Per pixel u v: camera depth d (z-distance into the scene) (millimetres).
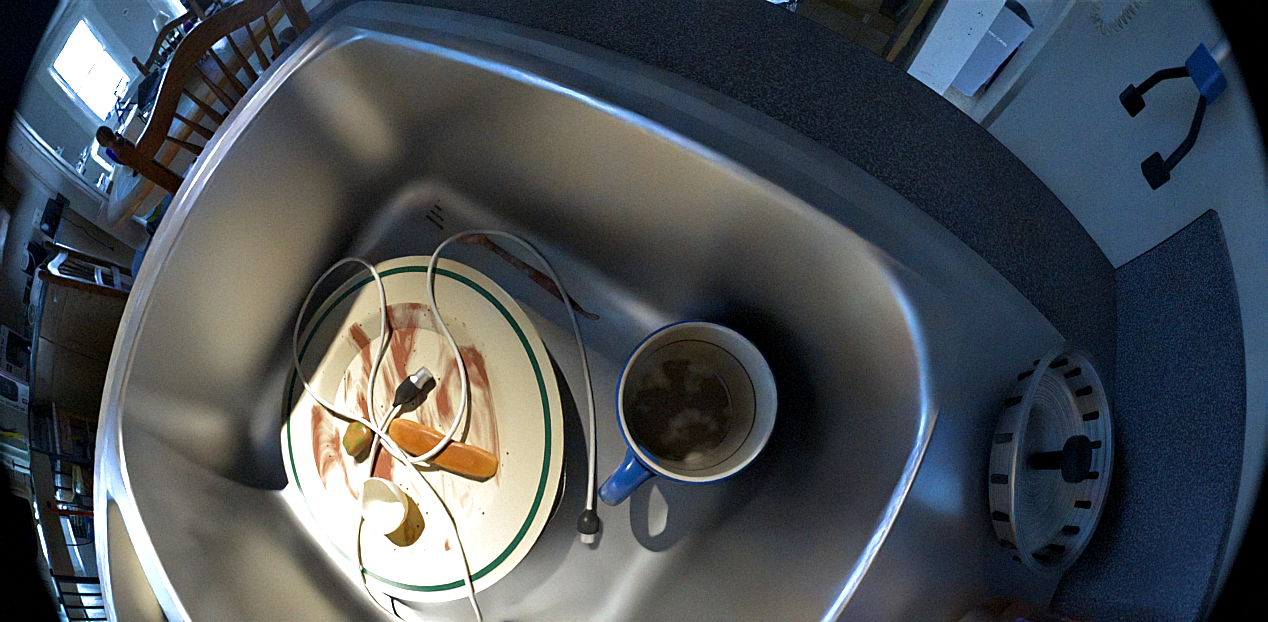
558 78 148
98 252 677
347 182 267
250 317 226
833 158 132
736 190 141
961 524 93
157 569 74
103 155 1346
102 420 100
